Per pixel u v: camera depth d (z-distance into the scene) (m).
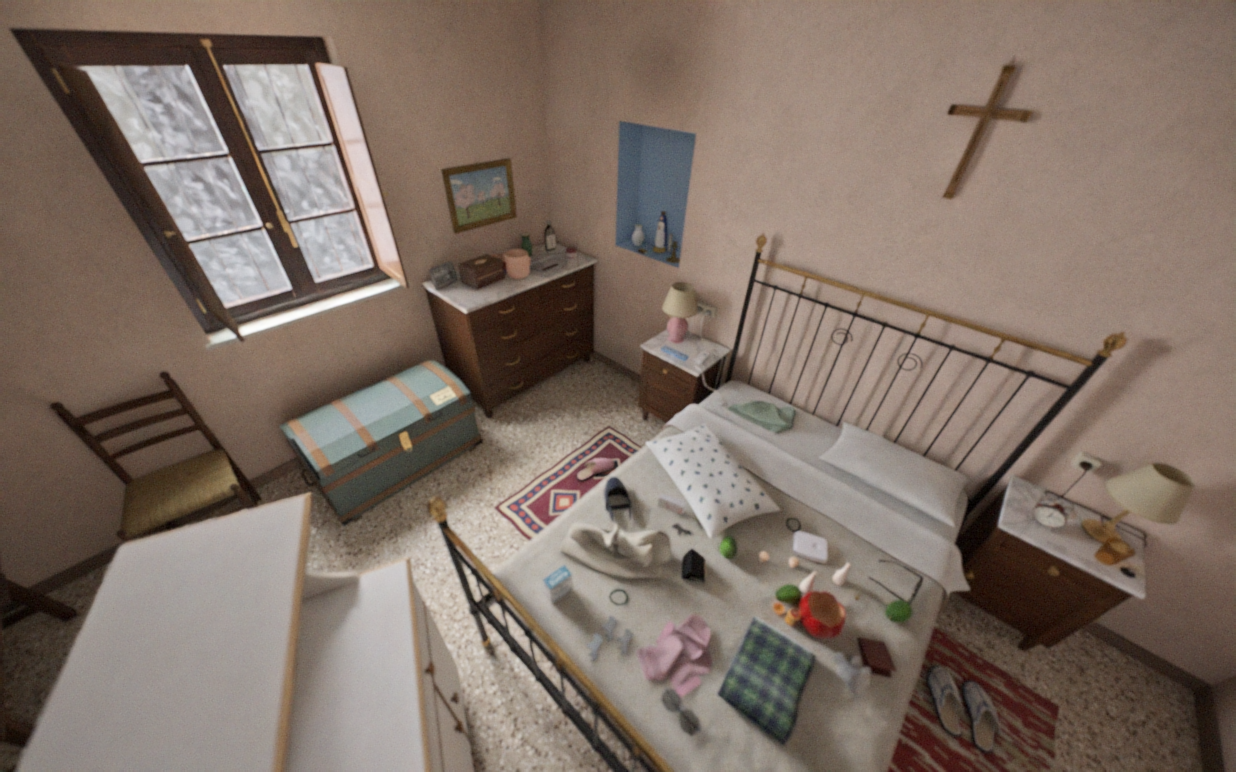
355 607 1.239
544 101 2.933
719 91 2.158
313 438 2.283
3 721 1.387
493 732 1.757
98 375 1.937
